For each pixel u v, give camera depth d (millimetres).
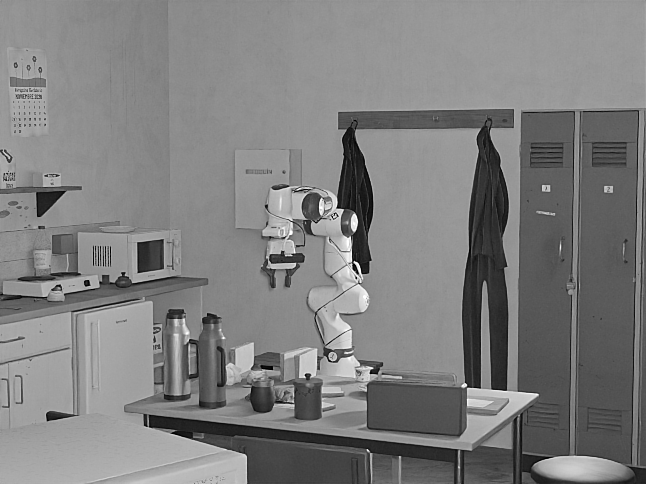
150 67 6960
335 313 4742
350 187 6490
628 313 5533
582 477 3550
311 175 6747
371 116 6530
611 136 5511
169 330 4054
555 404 5736
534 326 5742
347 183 6499
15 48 5906
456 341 6419
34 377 5245
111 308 5659
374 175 6570
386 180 6539
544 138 5655
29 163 6032
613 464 3695
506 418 3814
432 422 3582
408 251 6509
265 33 6817
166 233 6378
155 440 2975
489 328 6221
